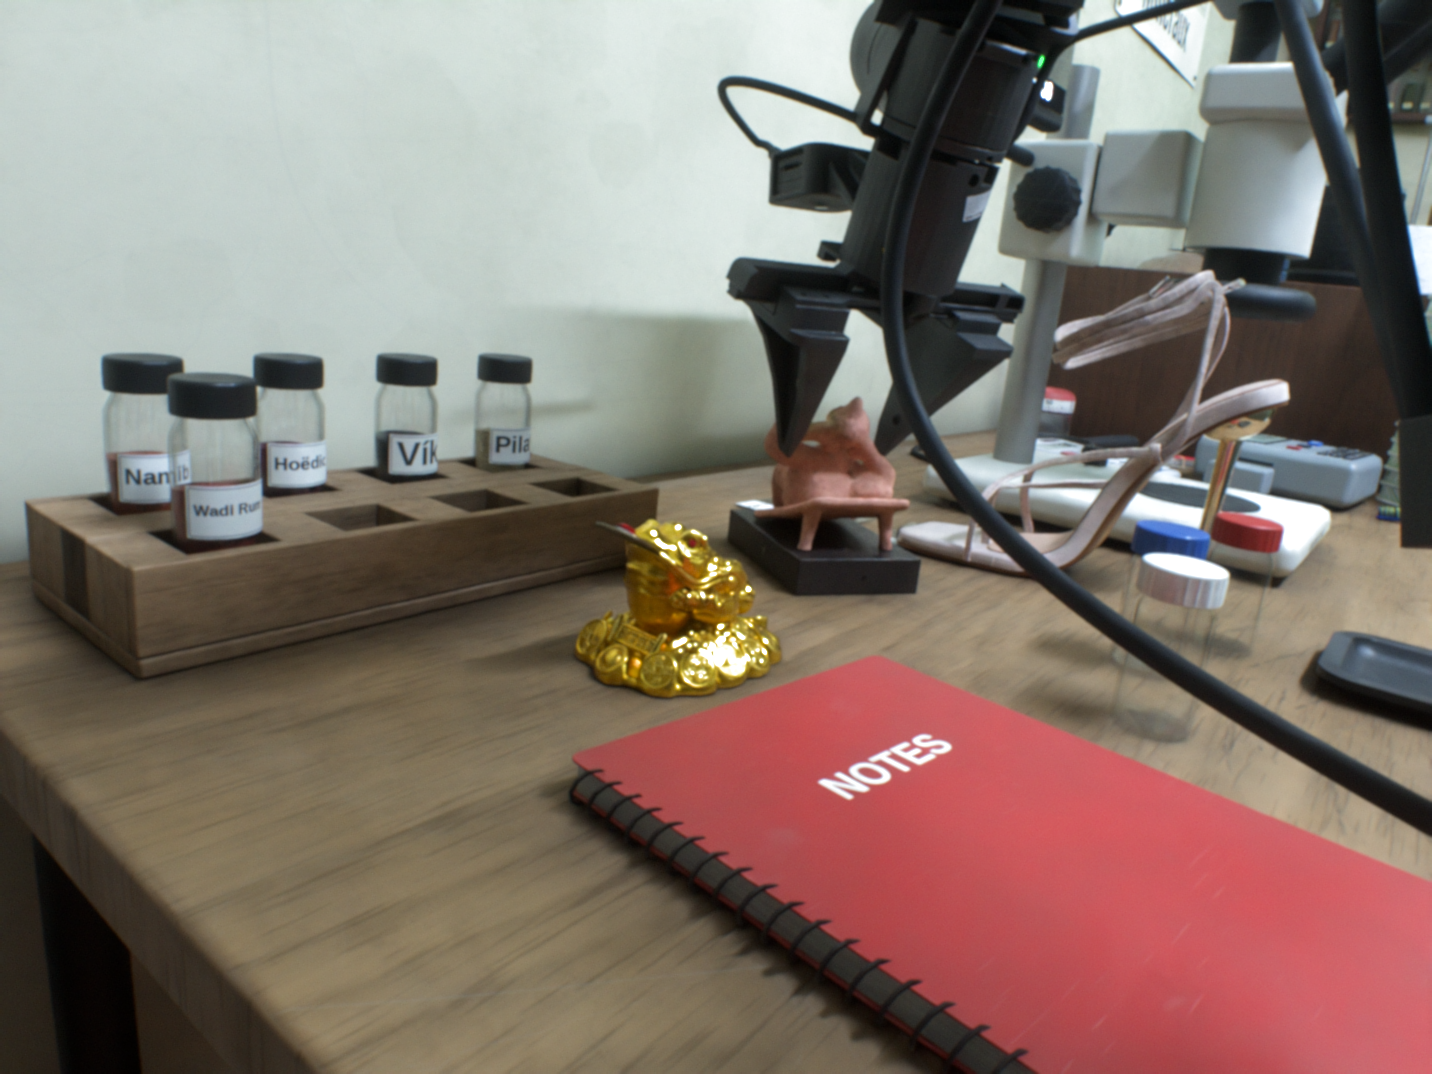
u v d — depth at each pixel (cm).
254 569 34.0
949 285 43.7
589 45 60.3
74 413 42.5
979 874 23.9
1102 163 68.3
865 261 43.0
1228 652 46.4
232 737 28.9
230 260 46.3
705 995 20.5
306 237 49.0
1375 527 84.0
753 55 72.7
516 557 43.8
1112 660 43.6
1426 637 52.3
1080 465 79.3
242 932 20.8
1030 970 20.5
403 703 32.3
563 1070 18.1
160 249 43.7
